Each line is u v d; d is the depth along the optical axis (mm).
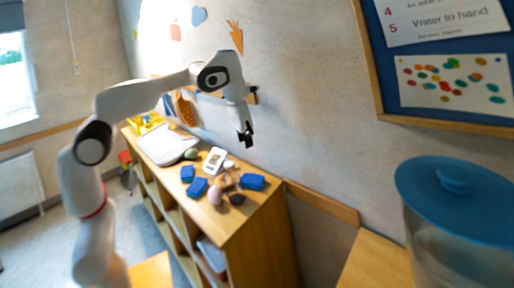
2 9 1794
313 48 627
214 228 602
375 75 468
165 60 1558
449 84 350
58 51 2072
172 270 1006
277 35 738
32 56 1916
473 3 313
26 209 1546
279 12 721
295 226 725
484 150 312
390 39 432
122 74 2415
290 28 691
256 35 820
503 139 291
